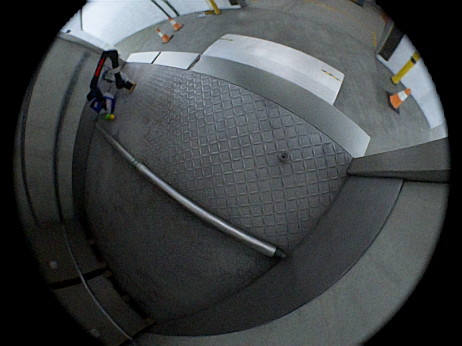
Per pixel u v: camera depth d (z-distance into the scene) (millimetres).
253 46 1405
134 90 715
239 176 455
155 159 586
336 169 352
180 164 534
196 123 515
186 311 545
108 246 894
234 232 412
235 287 445
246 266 435
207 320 338
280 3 1239
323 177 366
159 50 2190
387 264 57
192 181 513
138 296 773
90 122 957
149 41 2521
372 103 932
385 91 795
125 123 715
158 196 575
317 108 372
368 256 107
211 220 437
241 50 1436
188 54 561
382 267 63
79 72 462
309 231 372
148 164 603
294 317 130
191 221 513
